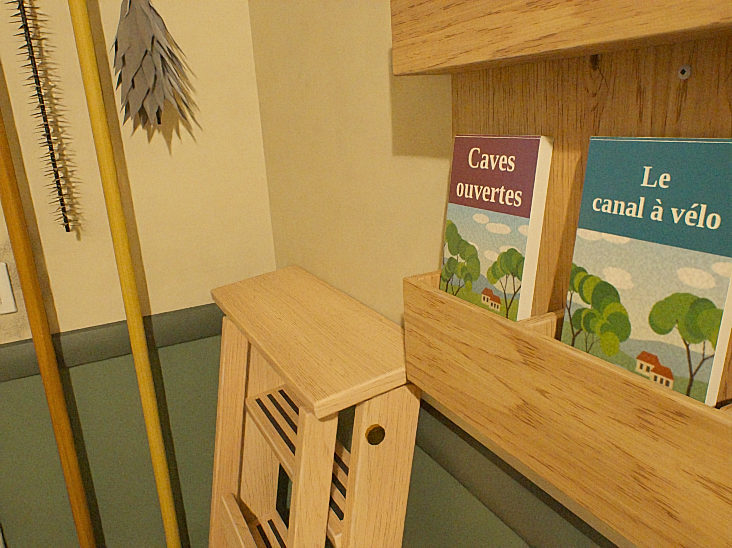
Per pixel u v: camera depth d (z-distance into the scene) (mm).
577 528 470
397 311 699
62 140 915
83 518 1001
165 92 882
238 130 1032
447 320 469
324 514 642
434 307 484
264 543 974
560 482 381
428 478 703
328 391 571
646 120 342
